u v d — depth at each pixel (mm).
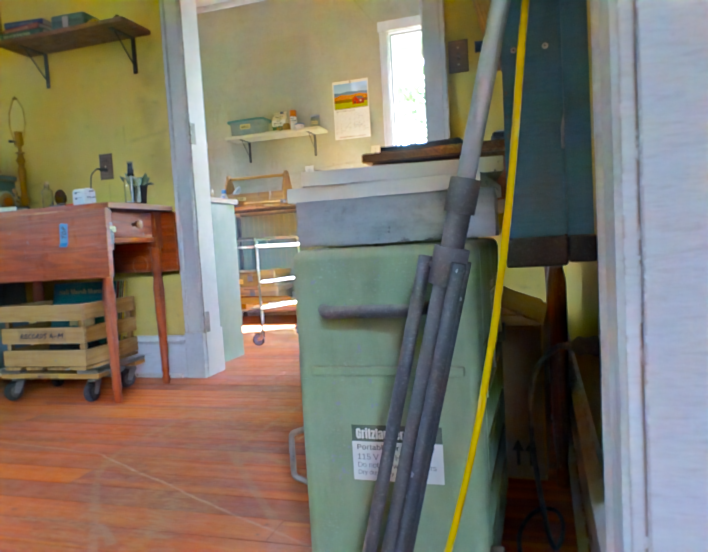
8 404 2373
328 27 4590
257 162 4862
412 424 730
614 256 536
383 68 4474
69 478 1532
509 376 1348
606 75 546
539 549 1054
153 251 2525
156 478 1496
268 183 4850
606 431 627
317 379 877
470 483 823
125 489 1438
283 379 2521
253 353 3186
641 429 526
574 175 794
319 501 894
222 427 1892
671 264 502
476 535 827
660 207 501
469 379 811
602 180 605
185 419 2008
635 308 519
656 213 502
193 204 2602
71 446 1793
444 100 2236
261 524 1213
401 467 741
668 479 517
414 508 719
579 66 785
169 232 2573
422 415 708
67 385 2664
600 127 602
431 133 2267
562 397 1273
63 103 2772
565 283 1257
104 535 1207
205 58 4920
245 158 4891
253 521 1228
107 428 1958
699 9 480
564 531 1097
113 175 2723
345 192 920
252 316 4912
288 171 4789
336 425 875
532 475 1351
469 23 2209
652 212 503
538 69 800
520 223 817
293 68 4702
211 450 1680
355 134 4589
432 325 712
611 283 567
